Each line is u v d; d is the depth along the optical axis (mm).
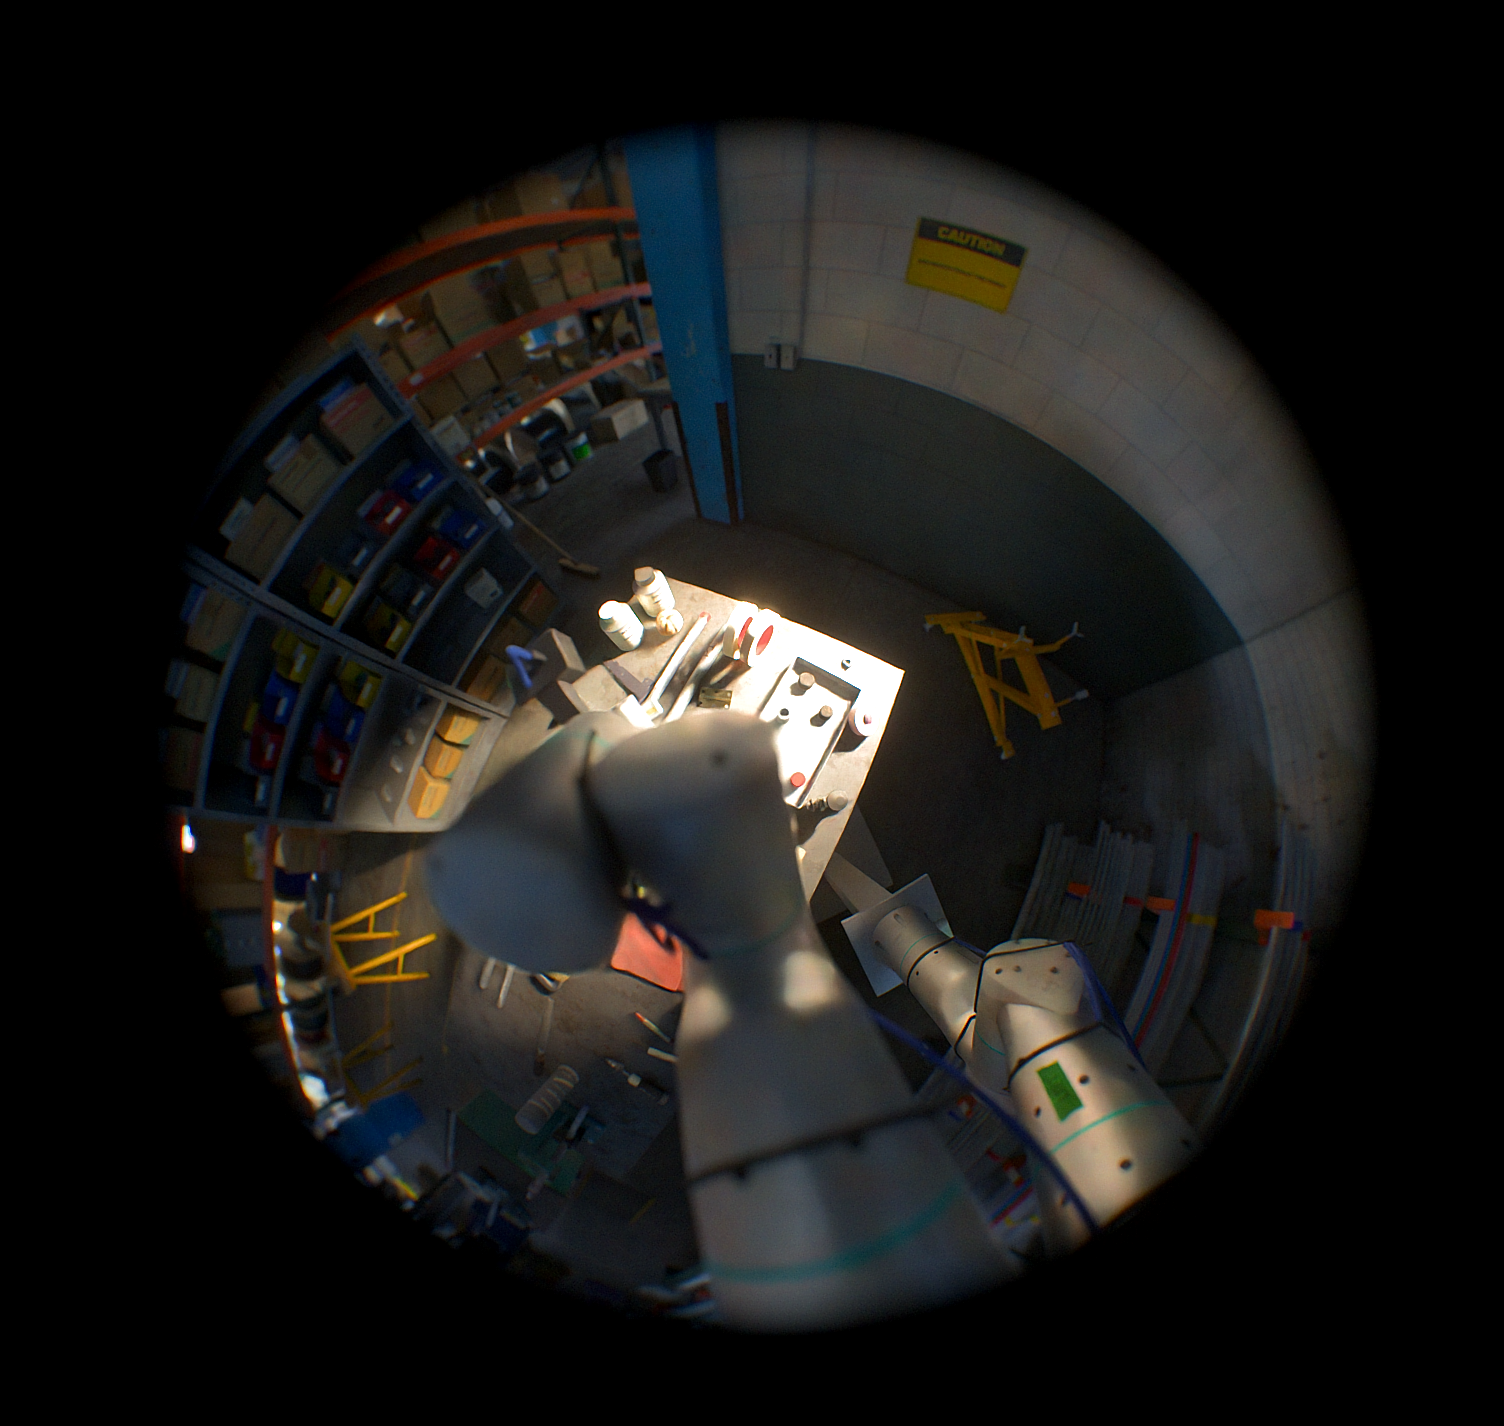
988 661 1659
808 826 582
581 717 221
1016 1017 146
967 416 743
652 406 1584
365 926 1020
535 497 2205
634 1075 393
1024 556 1185
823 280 411
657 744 133
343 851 1157
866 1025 91
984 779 1457
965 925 1238
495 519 935
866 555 1820
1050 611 1355
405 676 829
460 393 911
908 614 1744
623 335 1763
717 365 846
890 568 1821
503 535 1100
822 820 584
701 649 689
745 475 1583
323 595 405
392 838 1296
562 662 216
